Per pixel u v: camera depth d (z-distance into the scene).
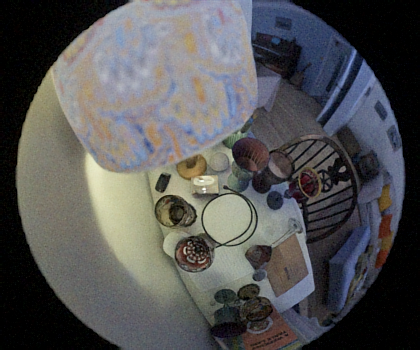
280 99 1.795
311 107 1.764
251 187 0.445
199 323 0.201
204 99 0.081
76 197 0.111
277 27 1.005
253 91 0.116
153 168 0.114
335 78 1.500
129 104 0.060
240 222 0.404
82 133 0.067
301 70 1.649
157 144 0.094
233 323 0.158
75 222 0.093
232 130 0.123
